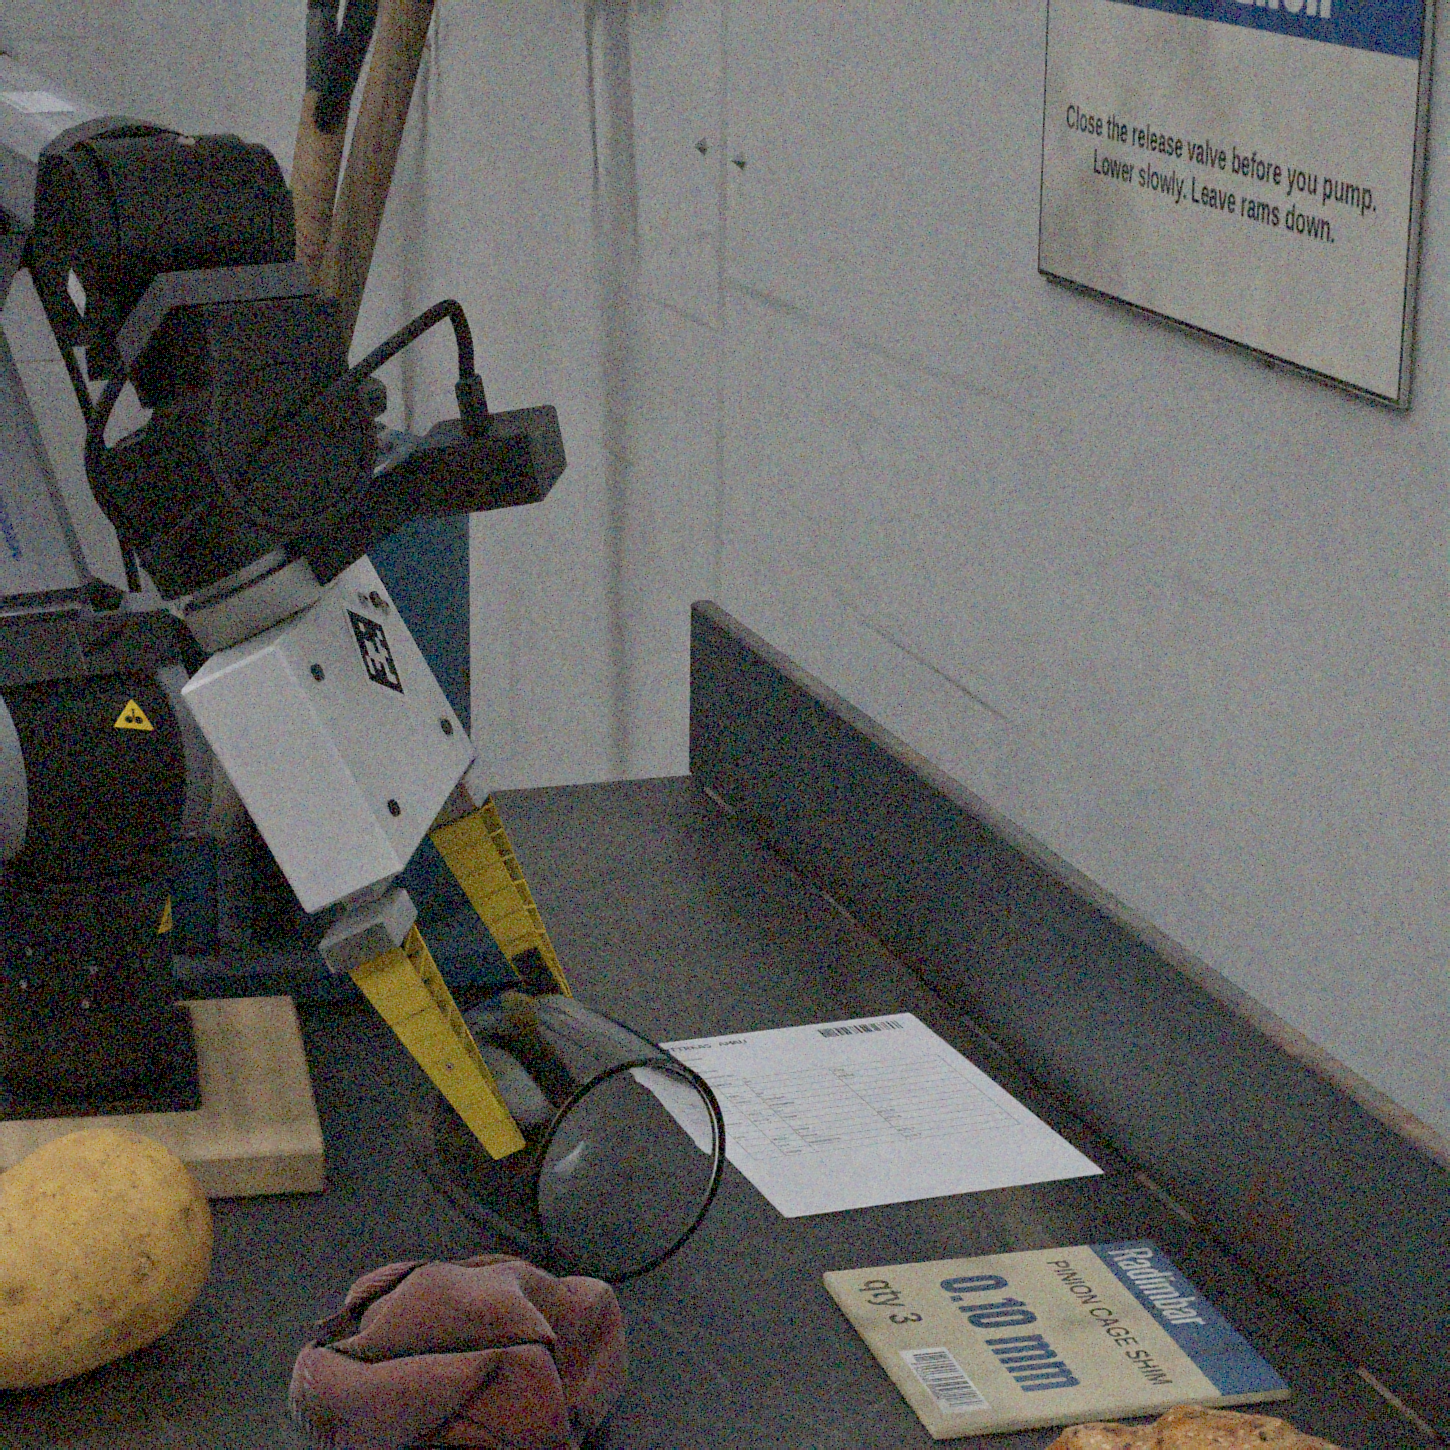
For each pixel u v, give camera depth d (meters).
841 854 1.621
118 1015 1.333
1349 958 1.258
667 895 1.643
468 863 1.290
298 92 2.795
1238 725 1.327
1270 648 1.298
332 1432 1.110
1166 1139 1.312
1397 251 1.180
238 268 1.157
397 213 2.515
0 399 1.388
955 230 1.550
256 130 2.960
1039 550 1.489
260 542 1.150
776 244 1.770
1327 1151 1.193
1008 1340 1.189
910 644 1.637
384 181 1.997
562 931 1.594
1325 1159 1.194
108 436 3.620
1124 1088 1.344
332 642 1.200
